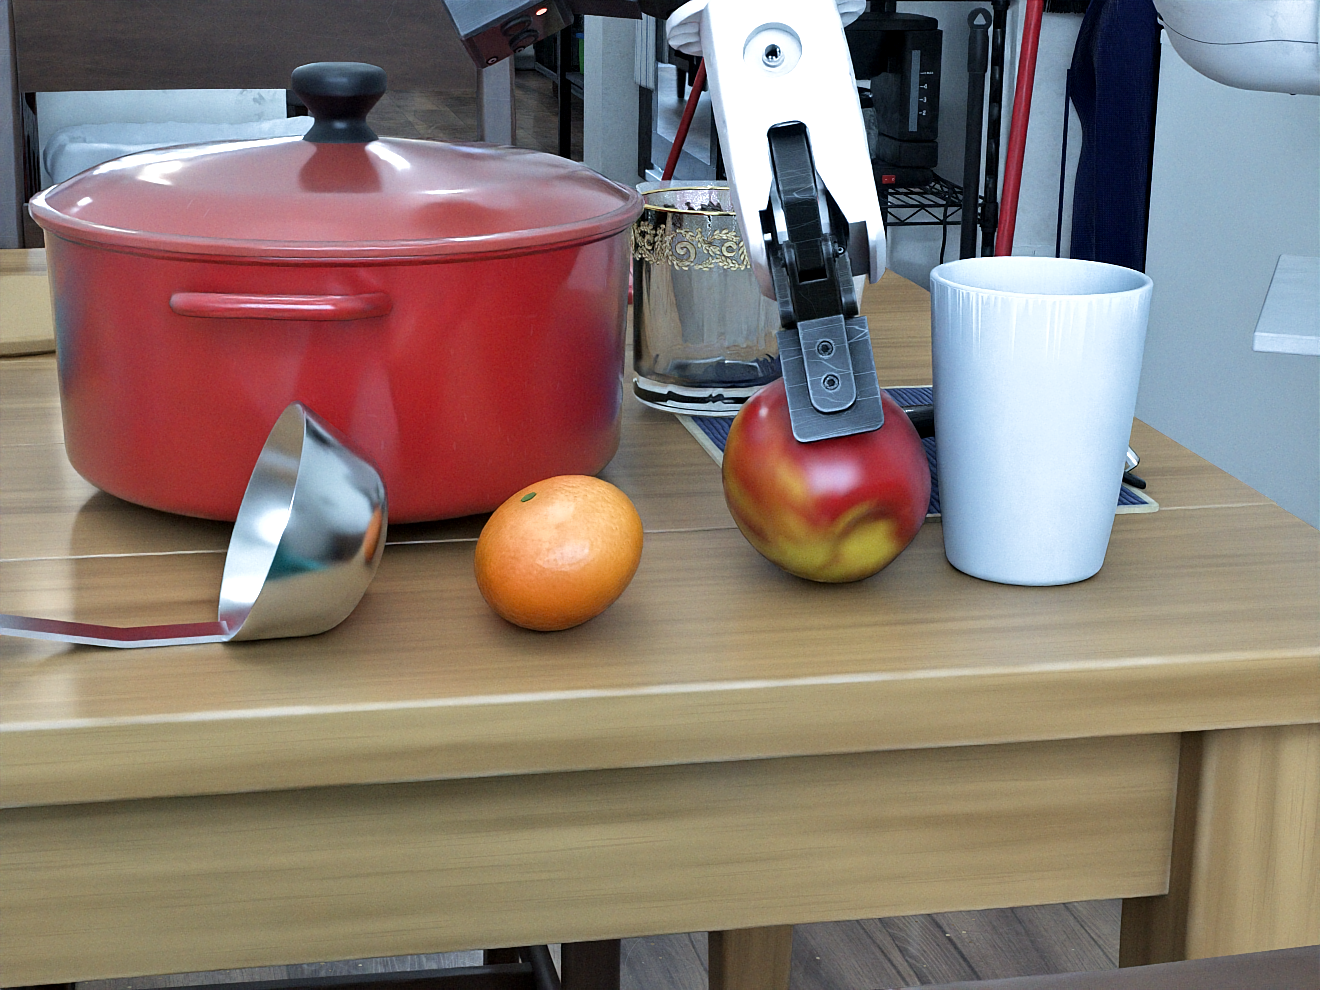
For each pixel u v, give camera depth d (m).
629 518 0.774
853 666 0.759
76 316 0.879
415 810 0.785
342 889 0.787
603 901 0.808
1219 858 0.829
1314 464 2.693
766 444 0.814
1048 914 2.270
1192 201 2.989
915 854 0.828
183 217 0.841
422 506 0.864
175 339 0.846
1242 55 1.489
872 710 0.755
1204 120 2.944
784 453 0.809
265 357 0.839
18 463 0.985
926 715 0.759
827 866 0.822
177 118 3.624
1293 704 0.787
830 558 0.819
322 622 0.760
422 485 0.862
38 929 0.769
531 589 0.760
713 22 0.823
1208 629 0.800
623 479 0.975
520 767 0.735
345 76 0.909
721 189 1.111
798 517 0.807
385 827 0.784
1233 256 2.878
